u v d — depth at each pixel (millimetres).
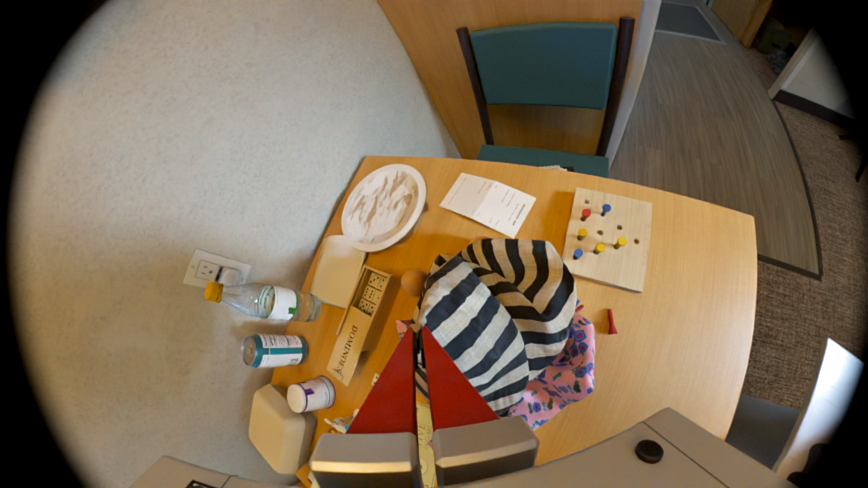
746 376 464
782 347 409
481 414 57
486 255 277
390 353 343
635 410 195
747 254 184
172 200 235
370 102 528
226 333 351
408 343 116
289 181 416
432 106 756
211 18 177
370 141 574
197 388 292
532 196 342
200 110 231
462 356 162
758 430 166
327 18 337
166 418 226
